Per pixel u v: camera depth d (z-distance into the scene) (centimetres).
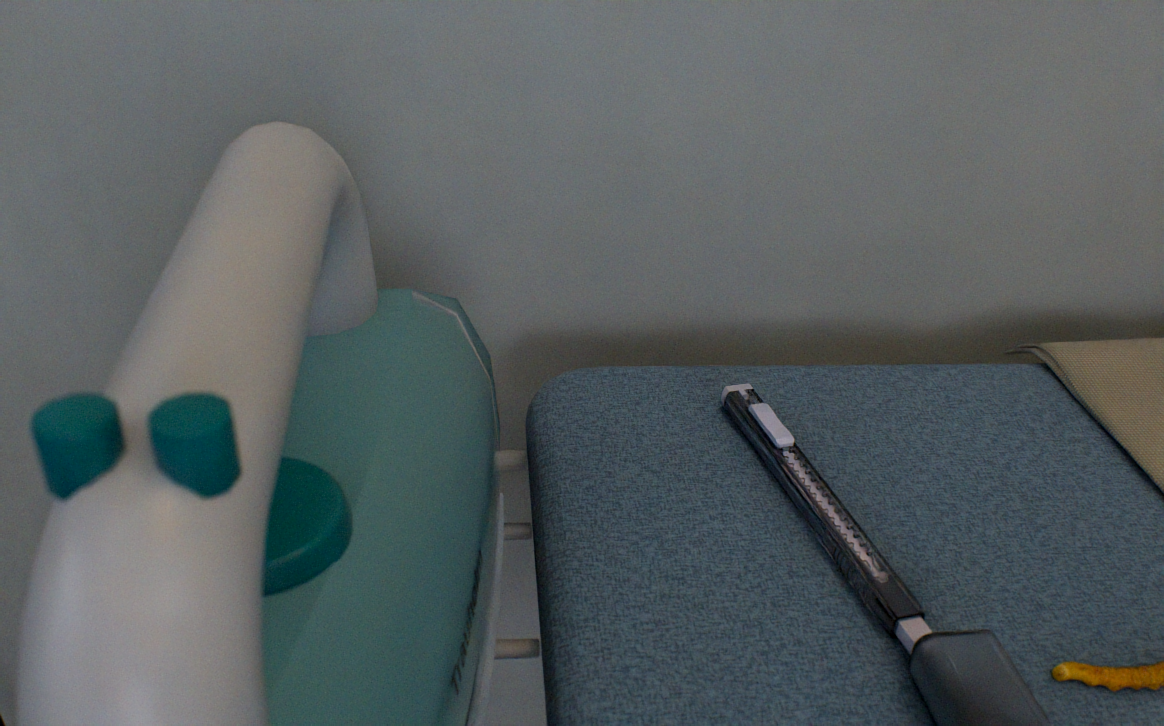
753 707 27.1
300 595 21.6
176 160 41.2
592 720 26.5
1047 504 34.7
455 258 44.3
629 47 40.2
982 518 33.9
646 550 32.0
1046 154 43.8
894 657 28.7
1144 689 28.1
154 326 18.0
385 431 26.7
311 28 38.9
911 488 35.1
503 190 42.9
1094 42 41.4
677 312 46.5
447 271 44.6
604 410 38.4
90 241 42.7
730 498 34.3
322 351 29.8
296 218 22.3
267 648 20.4
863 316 47.4
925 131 42.9
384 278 44.6
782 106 41.9
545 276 45.1
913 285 46.7
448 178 42.4
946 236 45.5
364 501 24.4
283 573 21.5
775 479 35.3
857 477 35.5
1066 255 46.5
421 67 40.0
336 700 20.3
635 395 39.3
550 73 40.5
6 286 43.5
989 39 41.1
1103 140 43.7
